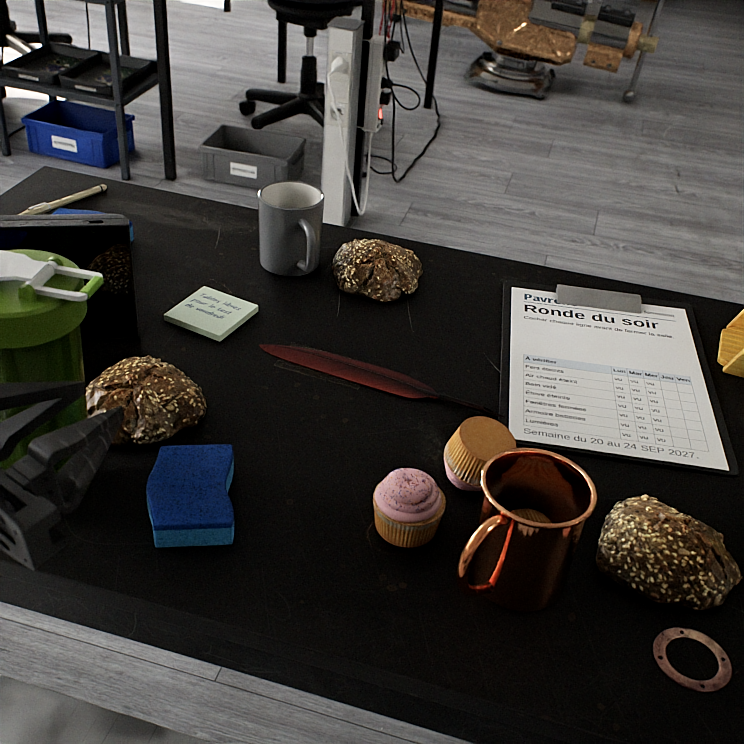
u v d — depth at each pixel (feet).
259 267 3.731
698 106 13.094
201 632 2.328
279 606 2.341
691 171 11.170
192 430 2.876
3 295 2.182
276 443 2.853
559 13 12.502
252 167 9.809
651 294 3.769
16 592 2.480
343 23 8.240
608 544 2.495
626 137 11.951
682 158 11.488
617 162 11.255
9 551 1.804
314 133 11.360
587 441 2.948
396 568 2.471
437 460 2.841
